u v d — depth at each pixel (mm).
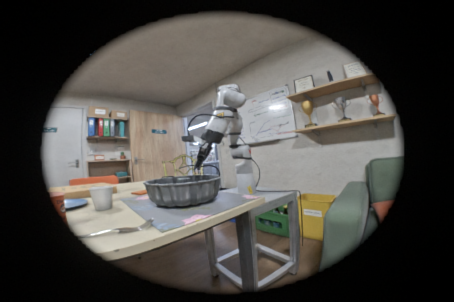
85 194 646
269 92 1668
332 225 560
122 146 2435
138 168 2392
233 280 660
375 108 1019
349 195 769
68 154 1910
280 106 1588
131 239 258
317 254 937
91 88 1992
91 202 551
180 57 1602
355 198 704
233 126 802
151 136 2590
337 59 1160
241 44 1451
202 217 363
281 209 1596
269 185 1728
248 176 800
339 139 1232
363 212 574
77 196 618
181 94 2619
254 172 1867
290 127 1525
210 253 819
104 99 2300
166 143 2748
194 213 396
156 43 1319
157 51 1448
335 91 1191
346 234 517
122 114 2272
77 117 2024
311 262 855
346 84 1047
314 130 1247
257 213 615
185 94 2633
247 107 1891
